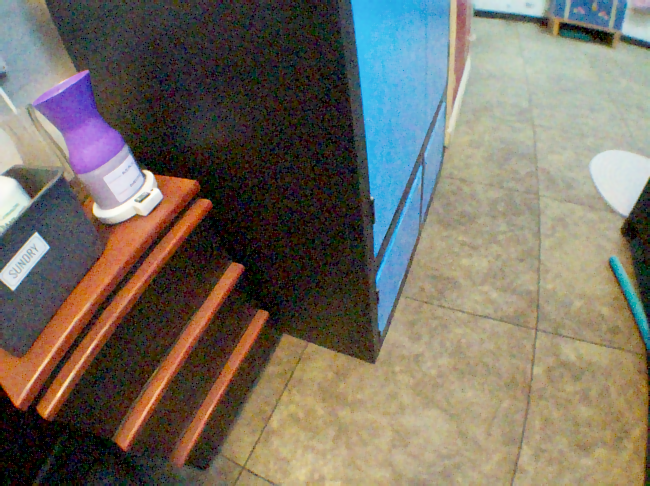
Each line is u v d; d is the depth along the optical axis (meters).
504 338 0.842
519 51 2.317
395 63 0.458
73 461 0.601
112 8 0.339
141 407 0.468
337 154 0.396
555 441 0.637
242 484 0.692
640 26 2.346
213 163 0.507
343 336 0.795
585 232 1.025
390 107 0.479
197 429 0.603
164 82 0.413
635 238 0.960
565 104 1.648
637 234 0.868
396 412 0.766
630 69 2.031
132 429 0.444
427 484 0.641
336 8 0.263
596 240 0.994
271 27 0.301
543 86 1.828
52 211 0.334
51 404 0.311
